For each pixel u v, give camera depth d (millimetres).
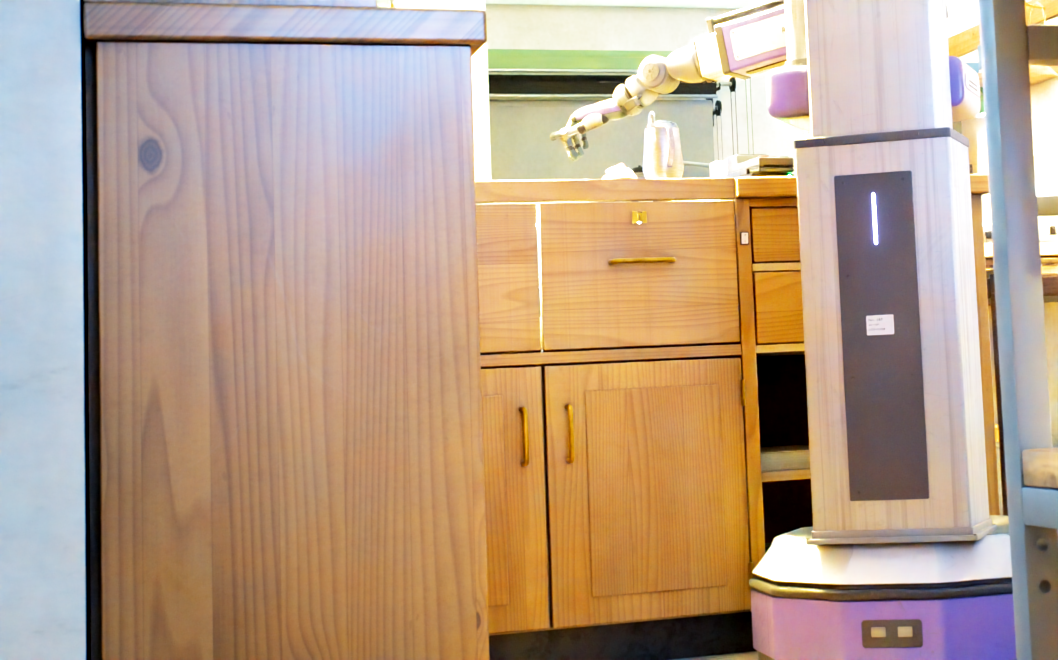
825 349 3238
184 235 1814
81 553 1754
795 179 3867
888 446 3194
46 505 1749
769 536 4406
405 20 1895
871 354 3215
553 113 10462
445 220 1896
